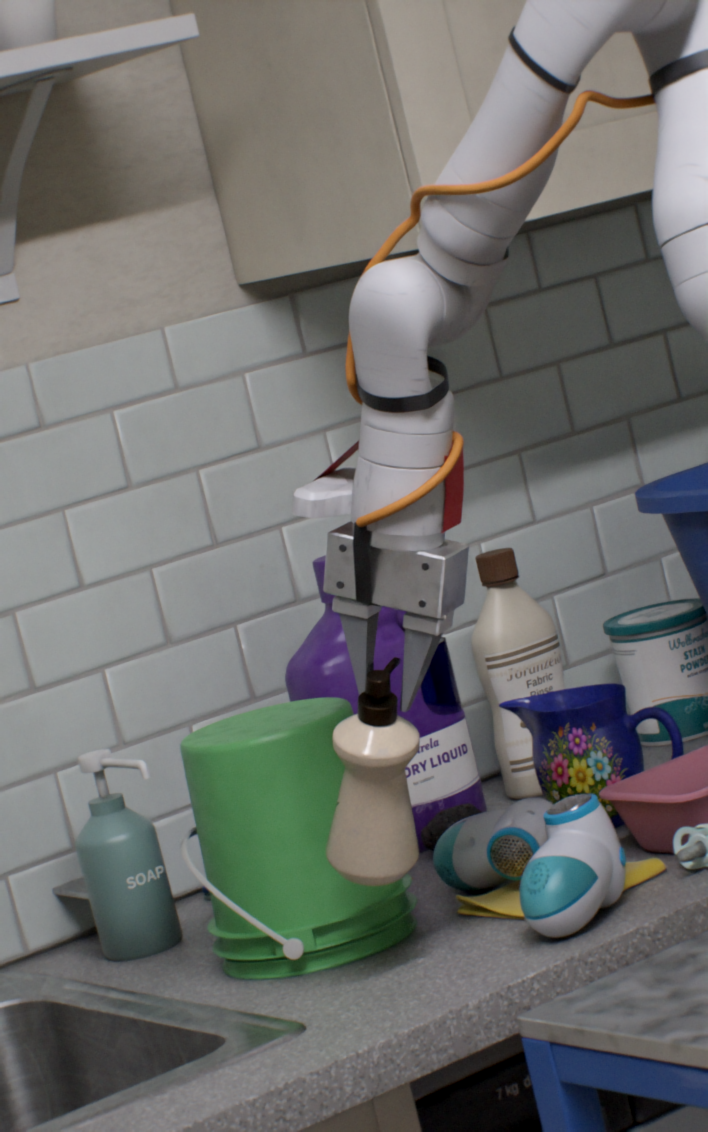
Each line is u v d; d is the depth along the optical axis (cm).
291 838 244.9
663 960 214.9
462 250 215.4
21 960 274.2
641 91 277.1
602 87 274.4
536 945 237.6
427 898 261.5
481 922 248.9
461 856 256.4
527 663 289.7
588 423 312.6
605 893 239.5
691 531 280.8
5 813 272.8
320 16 266.6
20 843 273.6
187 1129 211.8
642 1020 201.8
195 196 287.1
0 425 273.6
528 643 289.8
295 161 275.9
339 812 233.8
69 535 277.6
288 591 290.9
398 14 260.5
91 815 265.9
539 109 207.6
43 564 275.7
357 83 264.9
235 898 247.6
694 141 202.9
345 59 265.3
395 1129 226.9
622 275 315.8
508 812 255.0
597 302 313.7
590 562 312.2
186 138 286.7
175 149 285.9
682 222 201.4
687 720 299.3
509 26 268.5
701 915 239.5
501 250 217.0
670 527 284.2
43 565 275.7
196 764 247.5
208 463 286.3
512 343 307.2
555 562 309.6
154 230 284.4
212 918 256.0
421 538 224.6
